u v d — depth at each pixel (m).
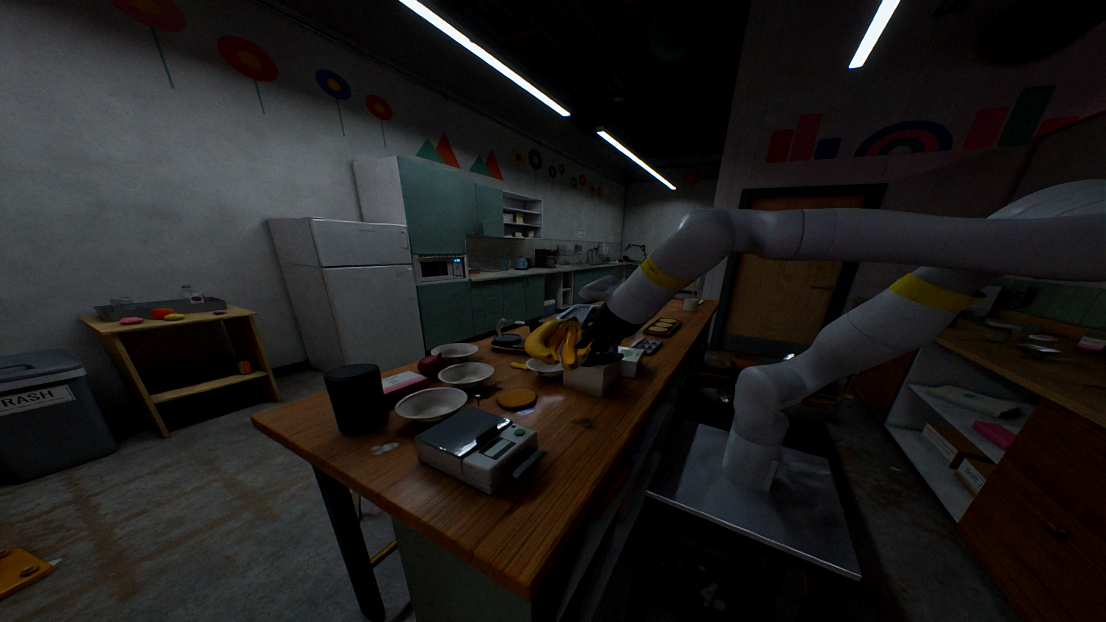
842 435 1.856
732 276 3.036
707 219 0.314
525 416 0.659
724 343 3.331
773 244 0.316
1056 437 0.892
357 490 0.476
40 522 1.134
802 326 2.961
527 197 3.980
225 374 1.887
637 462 1.001
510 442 0.496
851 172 2.437
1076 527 0.797
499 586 0.447
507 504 0.436
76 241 1.544
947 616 0.940
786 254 0.321
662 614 0.919
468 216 3.179
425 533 0.411
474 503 0.436
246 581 0.966
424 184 2.443
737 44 3.058
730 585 1.005
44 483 1.306
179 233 1.814
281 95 2.059
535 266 4.866
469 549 0.372
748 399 0.566
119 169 1.605
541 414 0.668
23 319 1.470
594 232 6.389
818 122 2.436
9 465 1.267
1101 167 1.576
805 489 0.613
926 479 1.393
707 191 6.596
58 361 1.357
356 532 0.788
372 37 2.499
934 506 1.352
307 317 2.263
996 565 0.975
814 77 2.373
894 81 2.199
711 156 6.455
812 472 0.661
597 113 4.780
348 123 2.407
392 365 2.484
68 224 1.517
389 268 2.304
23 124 1.380
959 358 1.600
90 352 1.642
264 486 1.331
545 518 0.416
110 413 1.733
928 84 2.134
